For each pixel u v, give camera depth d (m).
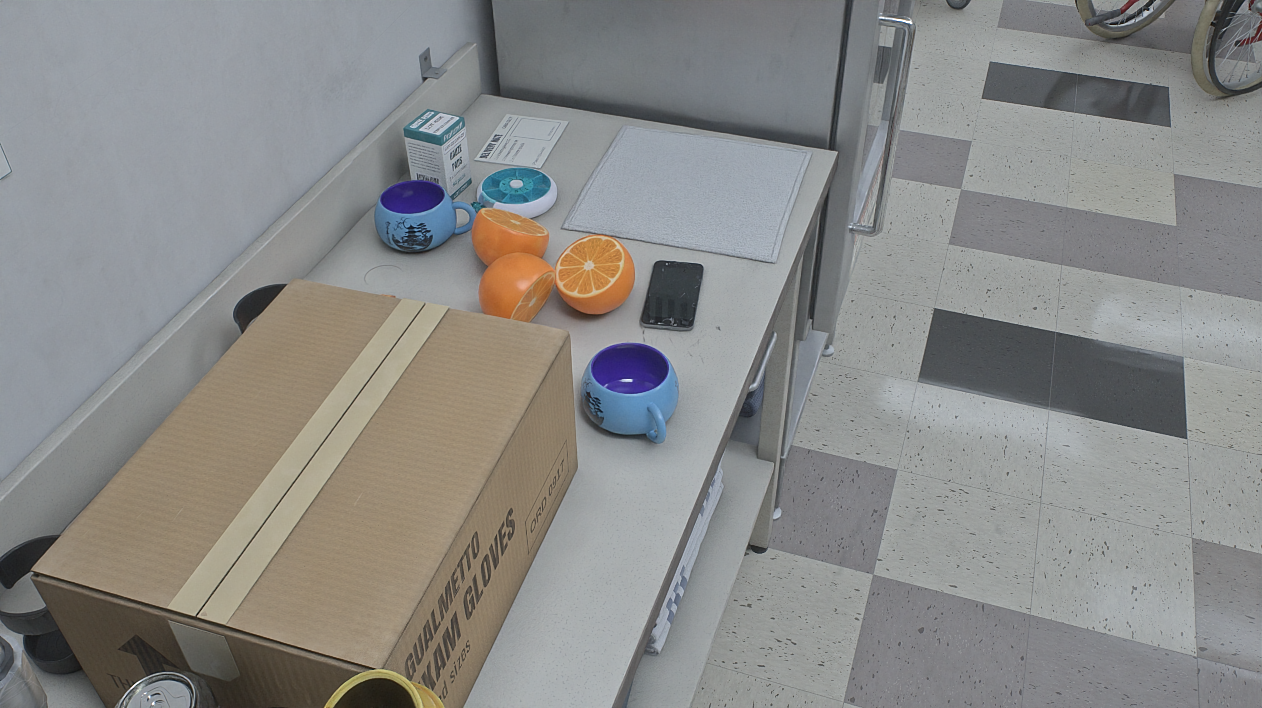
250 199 1.344
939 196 3.253
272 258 1.363
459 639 0.915
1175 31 4.129
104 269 1.134
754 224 1.524
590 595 1.051
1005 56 3.966
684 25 1.657
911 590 2.163
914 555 2.229
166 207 1.204
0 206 0.993
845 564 2.213
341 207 1.491
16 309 1.035
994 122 3.594
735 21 1.626
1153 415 2.536
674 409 1.213
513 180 1.566
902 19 1.574
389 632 0.790
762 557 2.228
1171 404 2.564
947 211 3.192
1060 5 4.312
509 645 1.008
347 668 0.774
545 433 1.038
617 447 1.202
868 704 1.971
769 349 1.439
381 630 0.792
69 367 1.116
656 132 1.721
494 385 0.991
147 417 1.202
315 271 1.453
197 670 0.847
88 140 1.076
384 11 1.544
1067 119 3.608
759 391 2.258
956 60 3.942
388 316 1.069
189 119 1.209
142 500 0.887
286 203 1.418
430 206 1.535
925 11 4.269
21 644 1.010
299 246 1.414
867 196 2.032
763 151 1.675
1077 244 3.062
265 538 0.856
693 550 1.858
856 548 2.244
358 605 0.809
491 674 0.985
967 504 2.333
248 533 0.860
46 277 1.062
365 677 0.714
